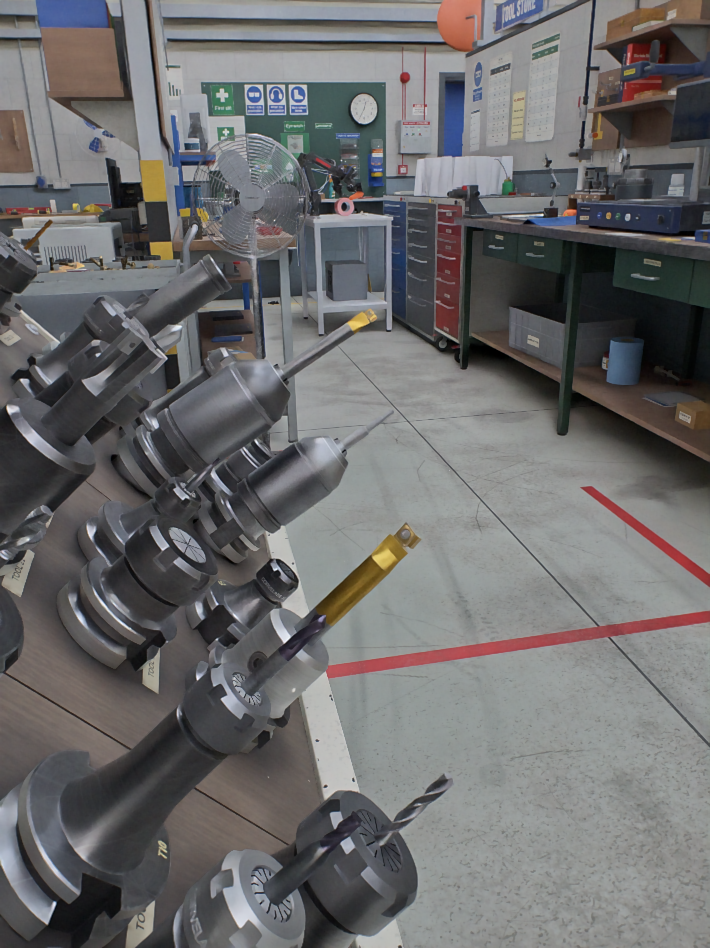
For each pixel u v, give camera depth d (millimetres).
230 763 403
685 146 2615
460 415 3687
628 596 2066
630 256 2613
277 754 452
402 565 2263
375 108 7176
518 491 2777
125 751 341
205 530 639
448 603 2054
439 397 4001
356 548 2375
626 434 3359
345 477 2948
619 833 1323
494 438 3349
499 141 5351
